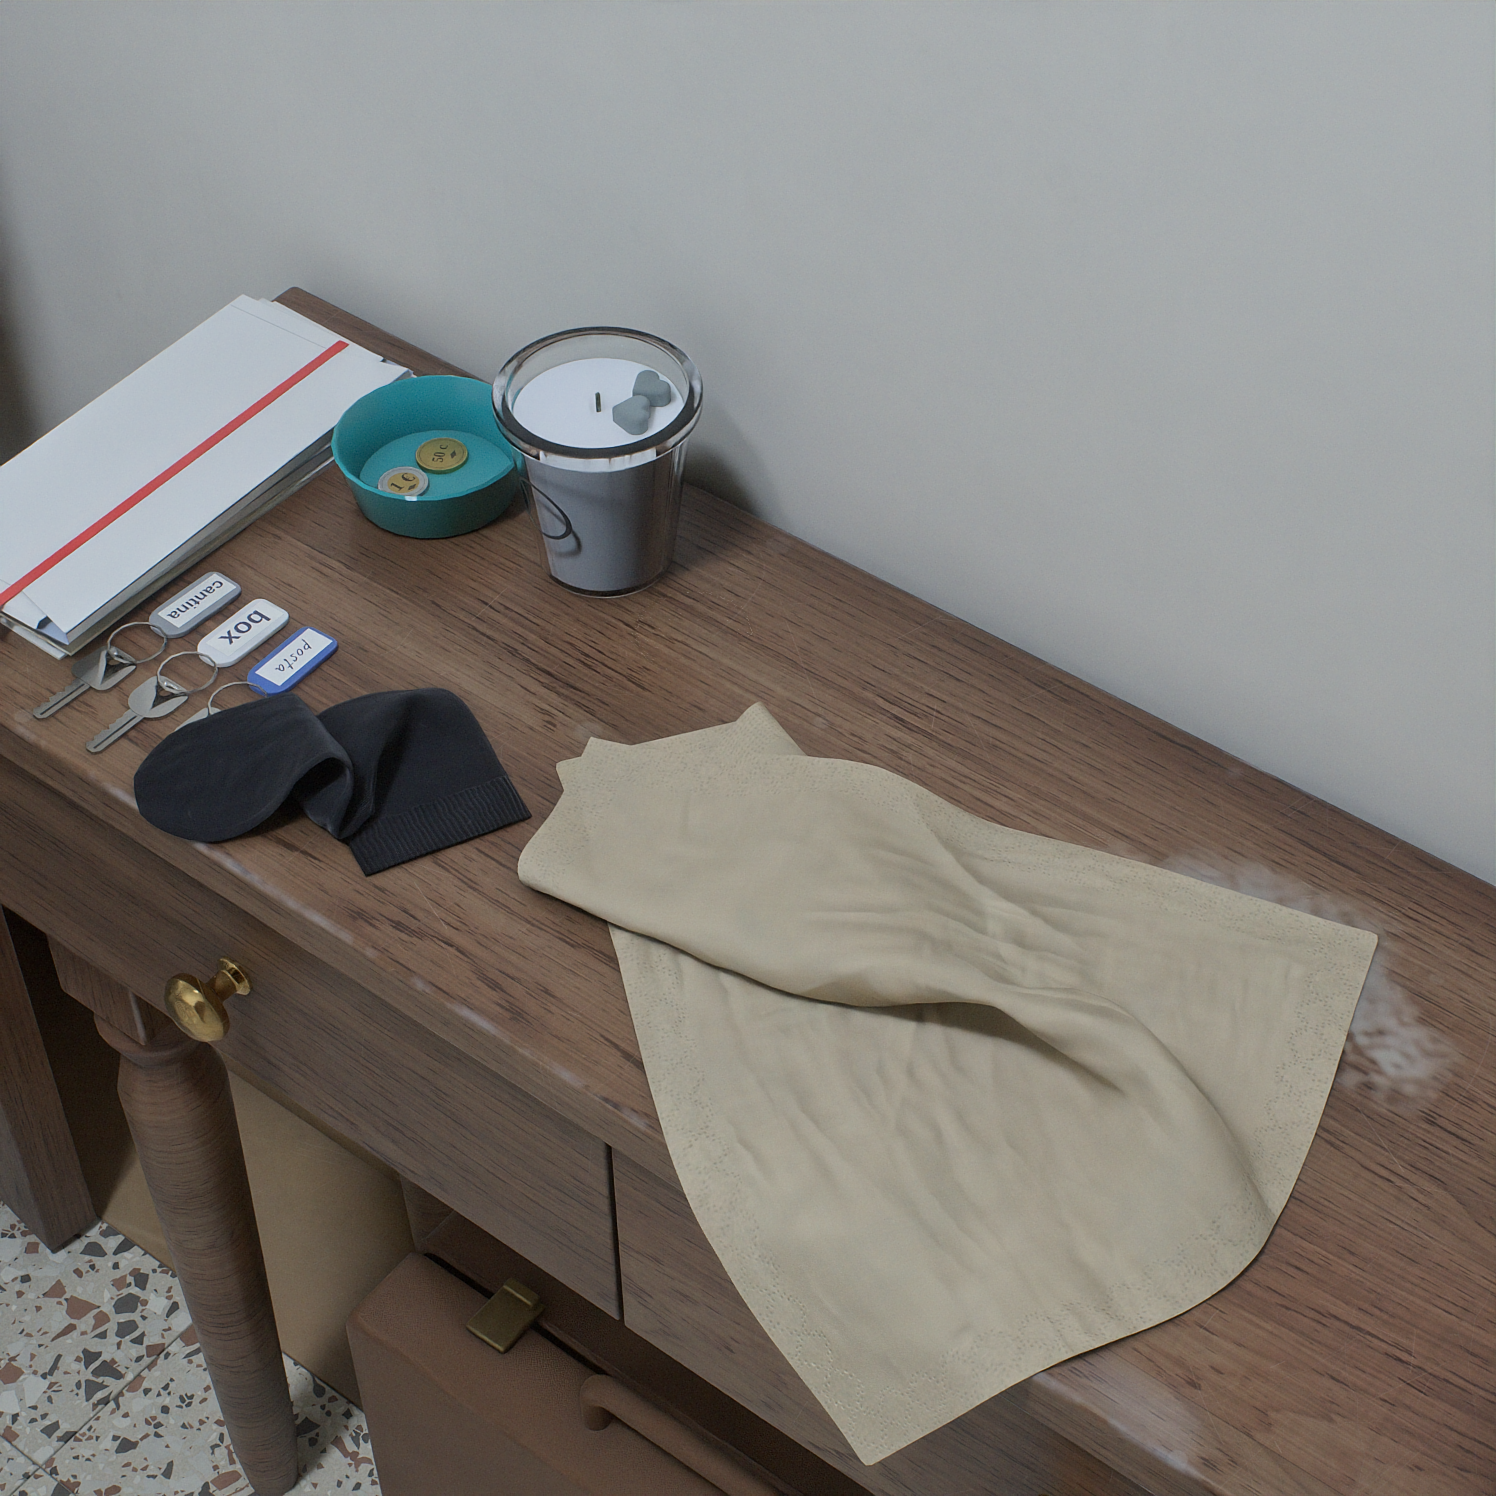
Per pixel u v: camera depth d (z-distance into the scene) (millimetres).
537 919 1096
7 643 1210
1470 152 925
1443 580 1043
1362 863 1113
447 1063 1131
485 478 1277
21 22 1428
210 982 1203
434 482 1275
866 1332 982
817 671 1193
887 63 1066
